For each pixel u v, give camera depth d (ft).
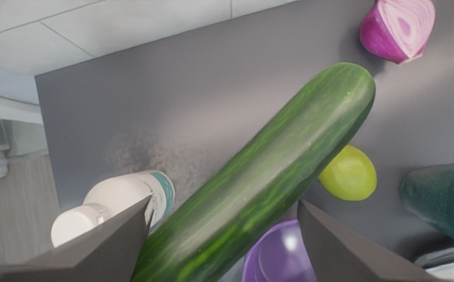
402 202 0.965
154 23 0.954
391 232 0.973
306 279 0.979
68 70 1.113
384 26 0.823
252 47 1.050
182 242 0.328
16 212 4.304
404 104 0.990
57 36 0.881
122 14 0.852
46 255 0.237
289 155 0.343
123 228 0.304
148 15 0.895
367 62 1.009
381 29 0.832
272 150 0.354
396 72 0.998
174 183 1.052
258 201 0.330
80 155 1.091
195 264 0.315
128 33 0.977
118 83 1.091
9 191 4.332
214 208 0.339
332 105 0.353
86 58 1.085
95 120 1.092
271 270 0.991
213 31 1.067
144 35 1.021
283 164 0.339
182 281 0.313
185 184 1.048
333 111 0.348
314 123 0.351
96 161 1.084
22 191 4.312
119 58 1.096
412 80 0.992
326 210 0.997
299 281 0.980
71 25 0.841
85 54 1.050
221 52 1.060
